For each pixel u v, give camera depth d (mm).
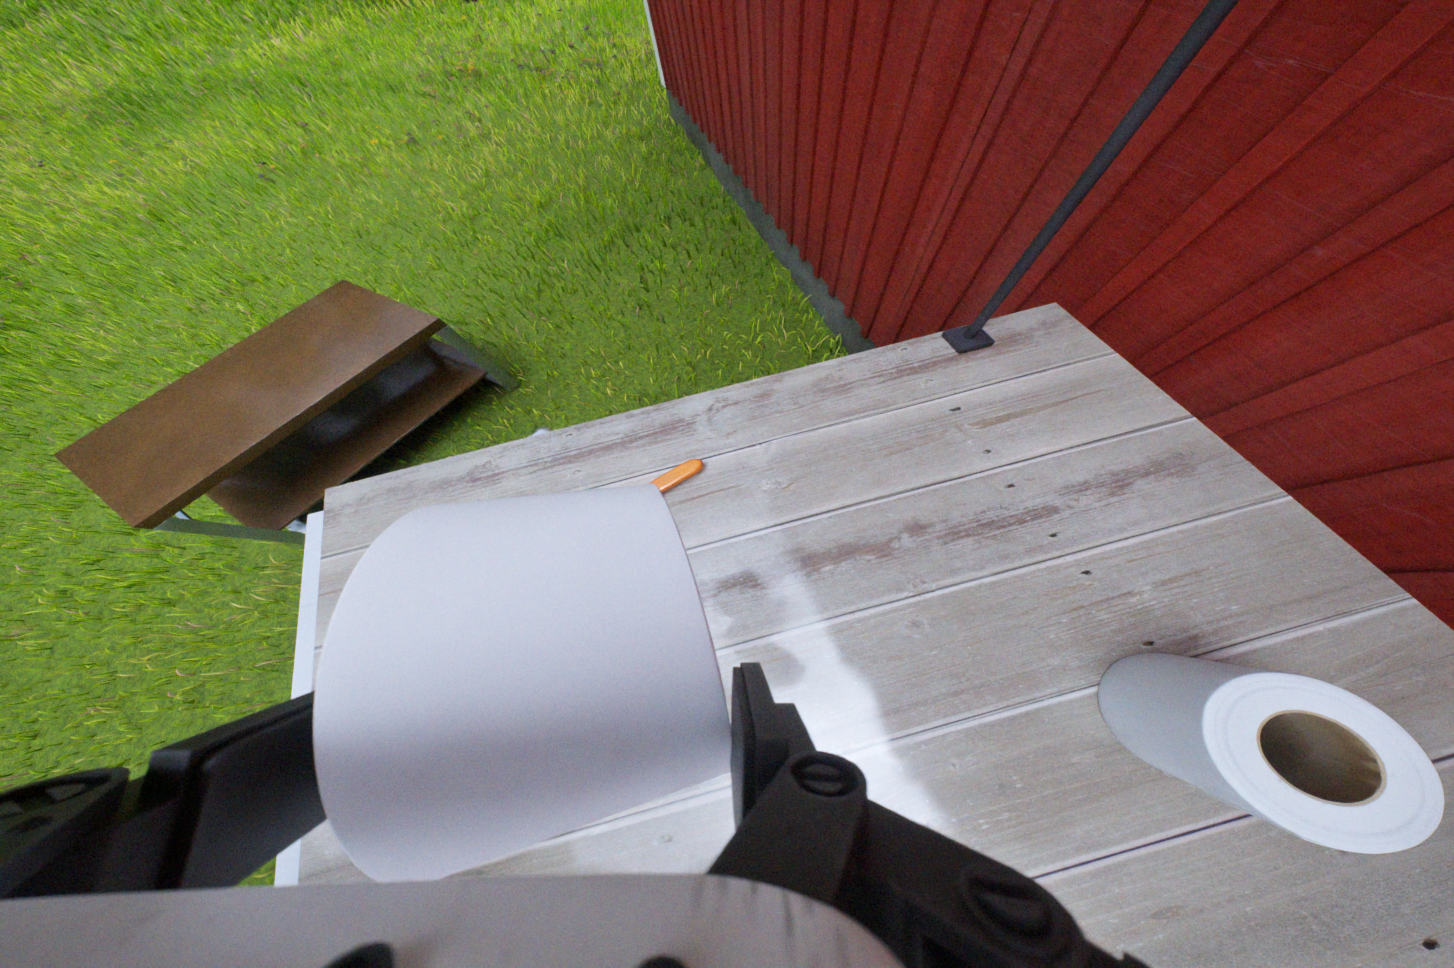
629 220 2076
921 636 435
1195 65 433
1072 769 374
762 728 61
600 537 92
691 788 394
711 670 81
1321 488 481
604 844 382
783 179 1494
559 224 2184
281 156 2807
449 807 66
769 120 1402
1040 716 394
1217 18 261
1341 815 270
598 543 91
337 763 61
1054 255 661
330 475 1388
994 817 364
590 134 2603
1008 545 469
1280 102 400
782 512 513
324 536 561
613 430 595
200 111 3305
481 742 67
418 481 587
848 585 466
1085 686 401
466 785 66
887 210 1021
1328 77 370
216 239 2464
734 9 1301
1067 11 524
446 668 68
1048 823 359
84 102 3947
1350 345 423
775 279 1831
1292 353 465
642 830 384
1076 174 593
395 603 73
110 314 2161
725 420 584
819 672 429
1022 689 405
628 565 87
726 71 1541
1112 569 447
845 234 1242
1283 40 383
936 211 856
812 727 407
